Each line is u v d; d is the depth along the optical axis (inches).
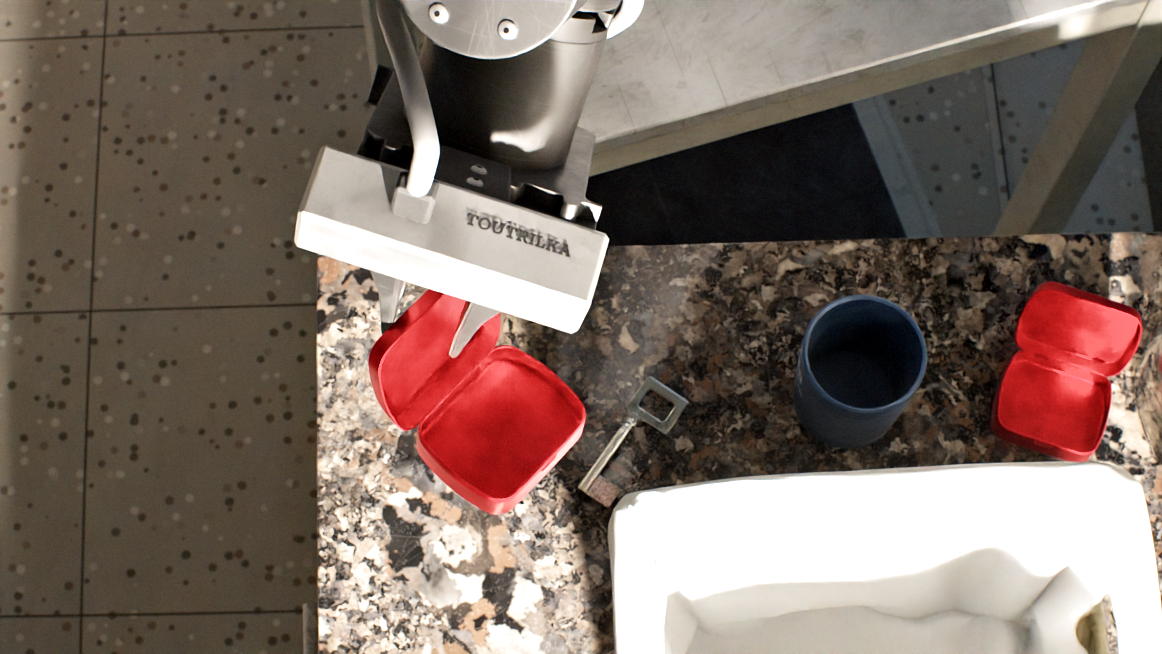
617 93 46.26
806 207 68.32
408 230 24.64
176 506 77.13
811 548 37.20
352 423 42.15
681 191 68.38
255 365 79.18
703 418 42.41
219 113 82.84
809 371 40.04
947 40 47.00
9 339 79.22
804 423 42.22
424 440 31.48
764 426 42.39
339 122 82.85
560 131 27.41
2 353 79.01
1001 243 43.97
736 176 68.63
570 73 26.95
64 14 84.23
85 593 75.84
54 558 76.26
